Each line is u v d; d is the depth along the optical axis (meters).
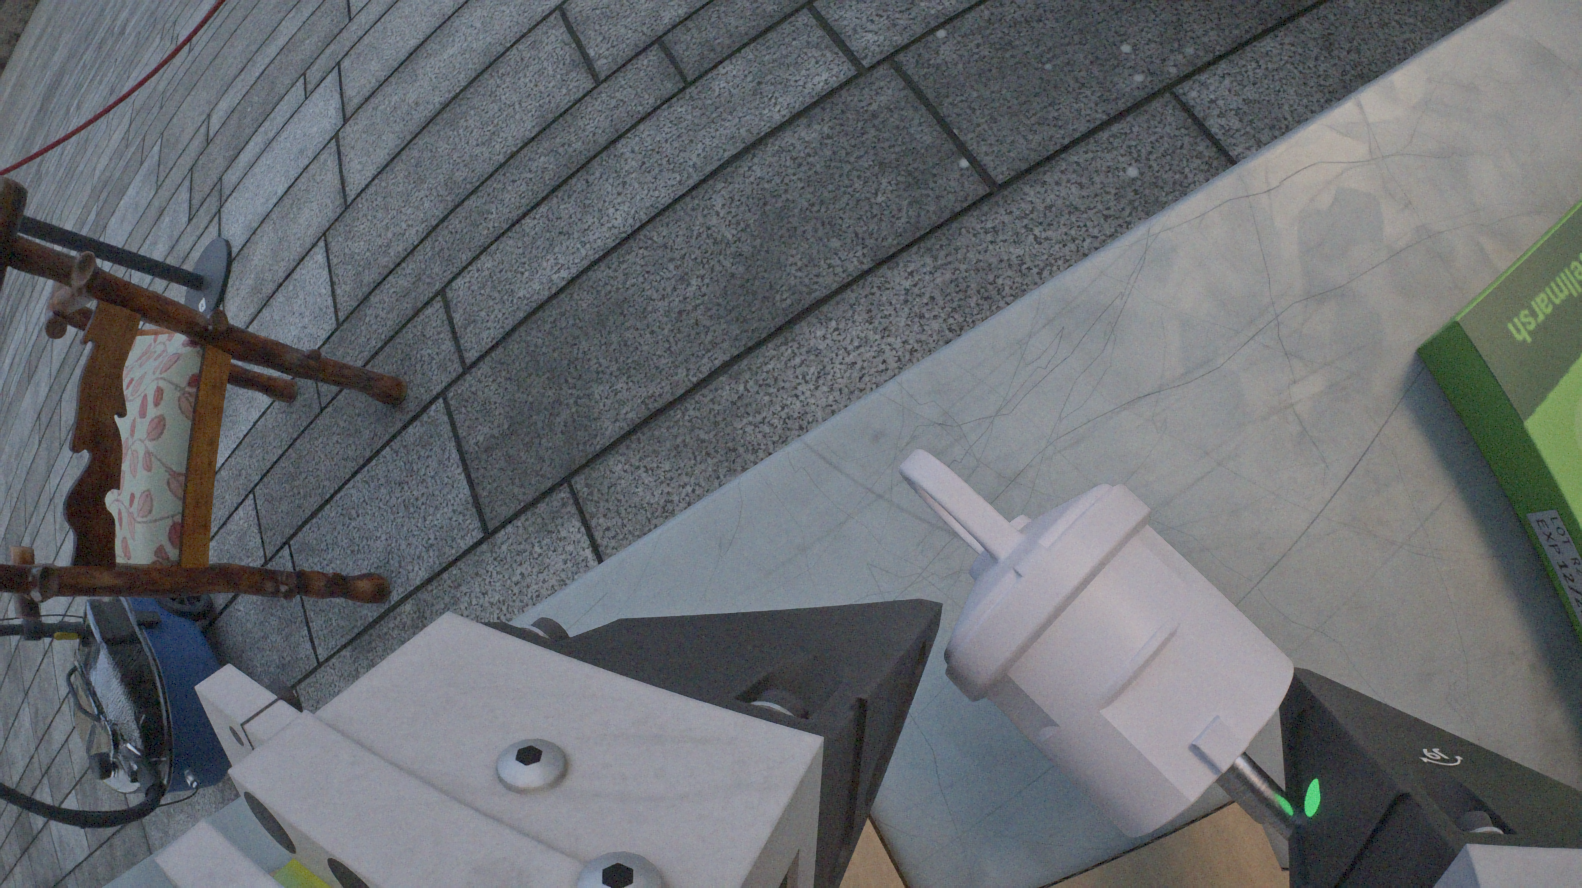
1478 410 0.127
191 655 1.372
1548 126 0.130
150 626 1.340
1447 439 0.138
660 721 0.063
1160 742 0.090
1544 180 0.130
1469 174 0.140
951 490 0.112
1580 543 0.105
